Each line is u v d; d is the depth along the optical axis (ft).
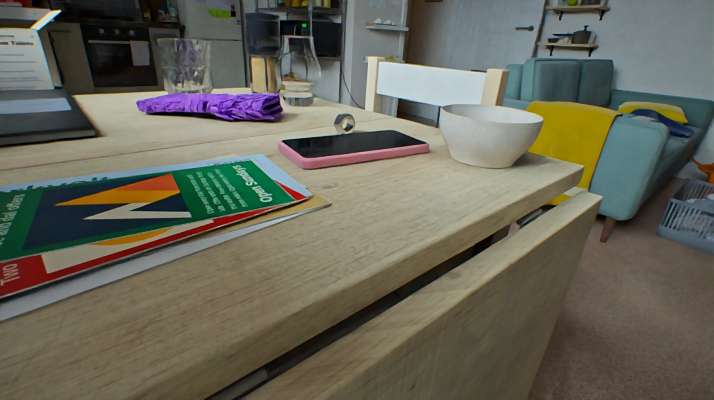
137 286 0.541
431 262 0.727
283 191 0.850
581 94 7.846
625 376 3.375
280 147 1.182
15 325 0.459
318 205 0.815
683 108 8.262
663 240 5.910
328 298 0.546
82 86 11.649
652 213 6.901
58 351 0.426
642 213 6.877
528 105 6.035
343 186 0.949
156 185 0.844
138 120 1.515
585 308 4.242
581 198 1.189
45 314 0.479
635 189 5.125
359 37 9.609
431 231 0.746
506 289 0.853
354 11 9.221
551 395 3.149
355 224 0.757
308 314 0.528
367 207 0.837
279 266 0.606
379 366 0.558
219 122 1.553
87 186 0.819
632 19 9.064
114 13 13.039
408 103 15.242
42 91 1.821
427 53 13.941
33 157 1.033
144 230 0.654
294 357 0.640
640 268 5.099
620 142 5.101
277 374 0.616
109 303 0.504
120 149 1.140
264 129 1.476
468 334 0.785
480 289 0.736
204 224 0.689
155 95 2.117
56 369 0.404
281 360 0.633
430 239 0.715
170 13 13.052
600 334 3.862
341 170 1.063
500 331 0.947
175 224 0.680
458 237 0.769
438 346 0.693
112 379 0.396
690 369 3.490
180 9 12.961
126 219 0.688
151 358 0.424
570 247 1.146
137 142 1.219
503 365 1.103
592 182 5.487
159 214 0.713
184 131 1.384
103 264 0.559
